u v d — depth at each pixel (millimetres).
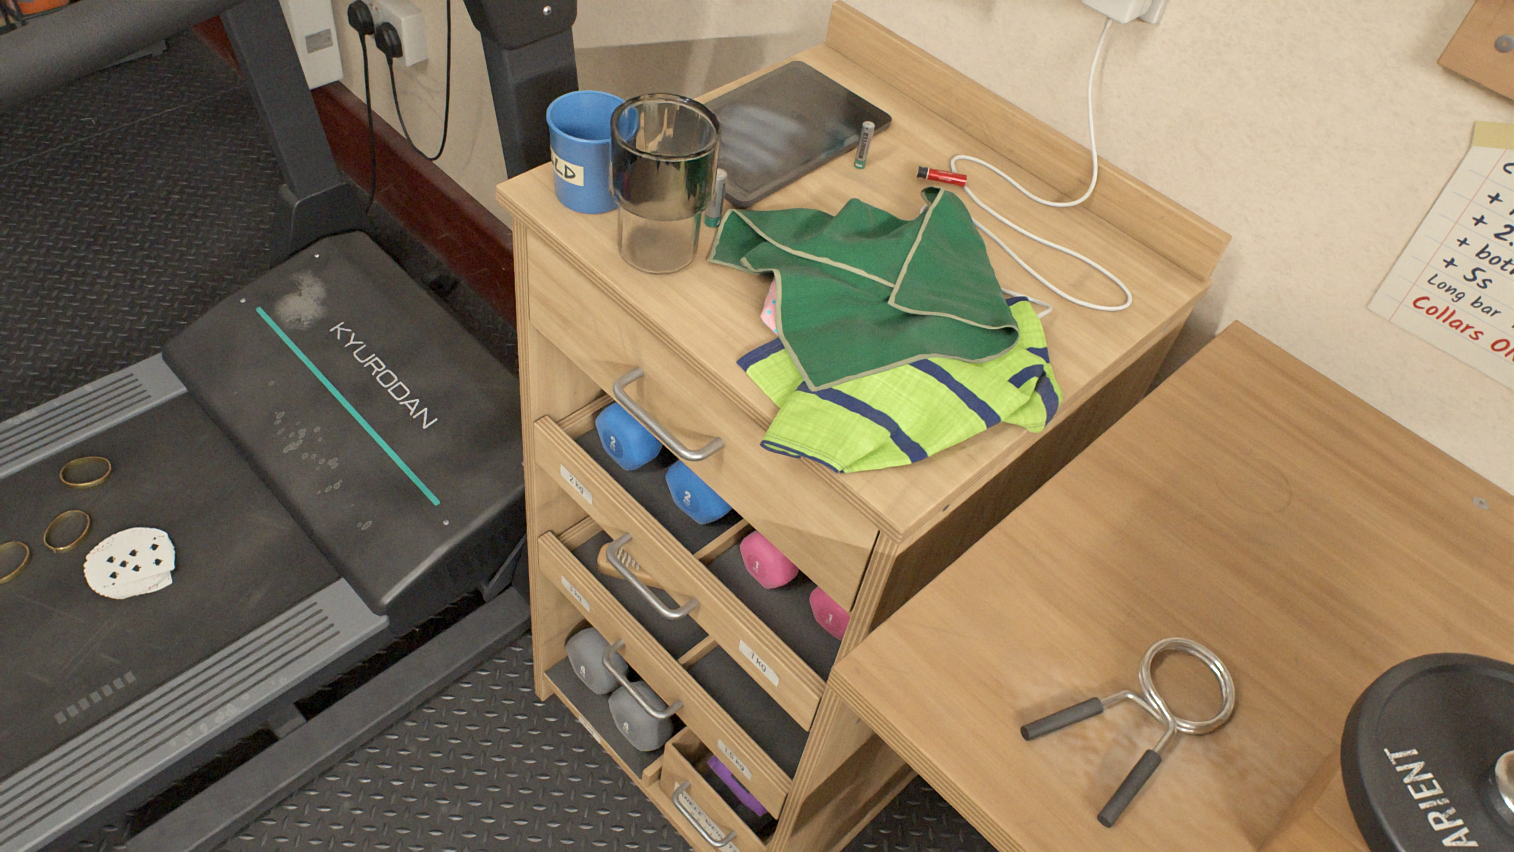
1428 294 869
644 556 1092
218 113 2375
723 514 1102
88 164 2225
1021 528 778
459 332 1722
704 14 1324
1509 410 868
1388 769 555
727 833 1332
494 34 948
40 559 1486
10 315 1946
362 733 1483
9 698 1359
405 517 1521
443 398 1627
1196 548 783
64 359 1895
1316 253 921
